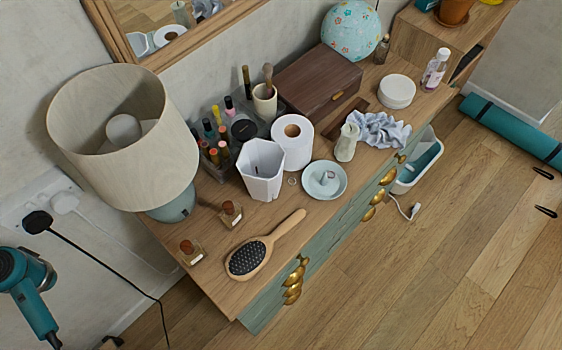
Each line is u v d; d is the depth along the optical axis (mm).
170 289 1583
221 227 876
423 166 1817
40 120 661
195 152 719
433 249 1647
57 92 651
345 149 917
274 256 839
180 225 881
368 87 1085
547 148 1783
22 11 533
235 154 978
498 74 1863
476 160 1872
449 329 1482
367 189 1127
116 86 678
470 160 1872
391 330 1485
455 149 1907
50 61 608
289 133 920
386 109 1043
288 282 1058
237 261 814
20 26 543
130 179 598
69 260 976
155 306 1549
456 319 1500
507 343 1453
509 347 1445
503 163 1860
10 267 691
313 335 1481
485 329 1479
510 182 1806
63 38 600
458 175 1831
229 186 931
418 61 1590
